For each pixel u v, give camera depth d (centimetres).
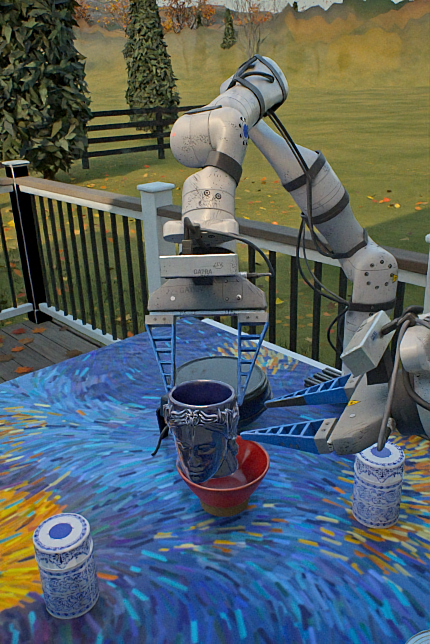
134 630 79.8
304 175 108.1
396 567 88.2
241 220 227.8
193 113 81.1
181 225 69.9
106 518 100.3
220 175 75.6
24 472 113.0
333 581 86.2
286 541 93.9
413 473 108.4
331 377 139.3
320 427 56.8
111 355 159.5
